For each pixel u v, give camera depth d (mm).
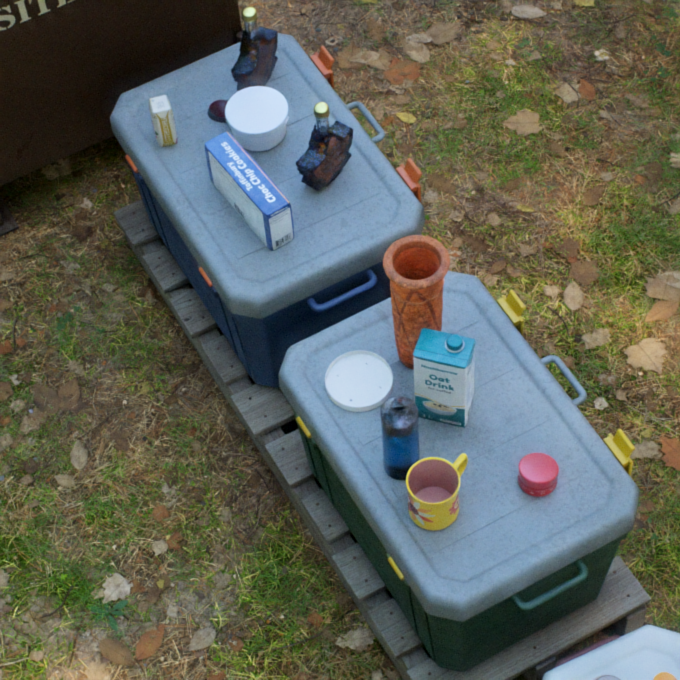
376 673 3253
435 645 3028
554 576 2943
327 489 3261
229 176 3202
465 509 2911
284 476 3367
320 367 3080
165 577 3382
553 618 3141
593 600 3193
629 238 3787
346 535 3311
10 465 3539
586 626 3165
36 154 3737
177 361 3662
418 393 2947
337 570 3344
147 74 3728
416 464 2849
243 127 3306
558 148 3933
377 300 3394
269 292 3169
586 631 3160
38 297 3767
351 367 3070
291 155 3353
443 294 3156
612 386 3579
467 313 3131
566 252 3772
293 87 3449
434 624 2928
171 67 3749
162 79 3467
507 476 2942
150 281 3776
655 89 4021
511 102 4018
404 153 3946
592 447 2958
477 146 3948
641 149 3924
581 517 2893
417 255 2905
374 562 3200
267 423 3434
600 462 2942
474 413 3014
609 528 2882
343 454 2972
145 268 3781
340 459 2970
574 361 3616
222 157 3215
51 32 3498
